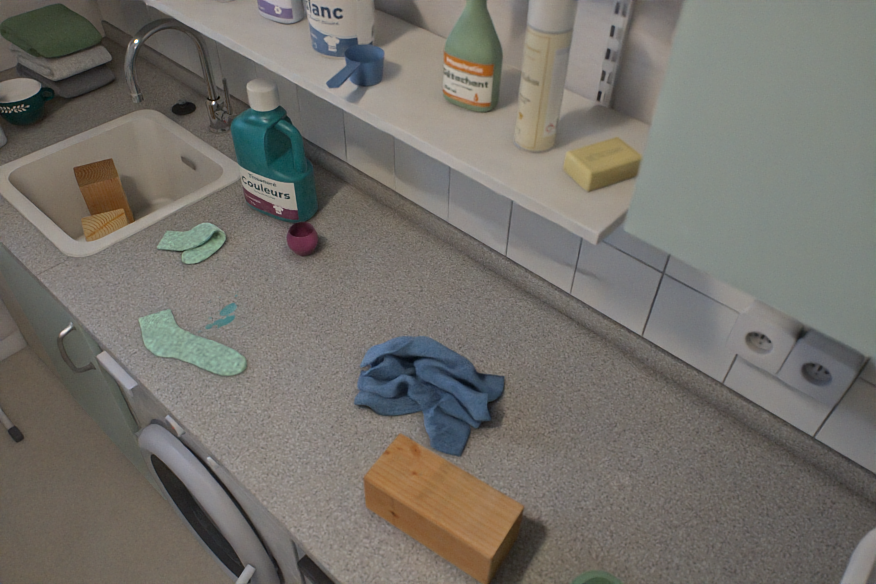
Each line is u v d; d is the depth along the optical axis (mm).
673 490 1055
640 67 957
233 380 1182
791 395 1058
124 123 1735
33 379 2292
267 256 1405
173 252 1407
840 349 947
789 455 1104
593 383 1197
